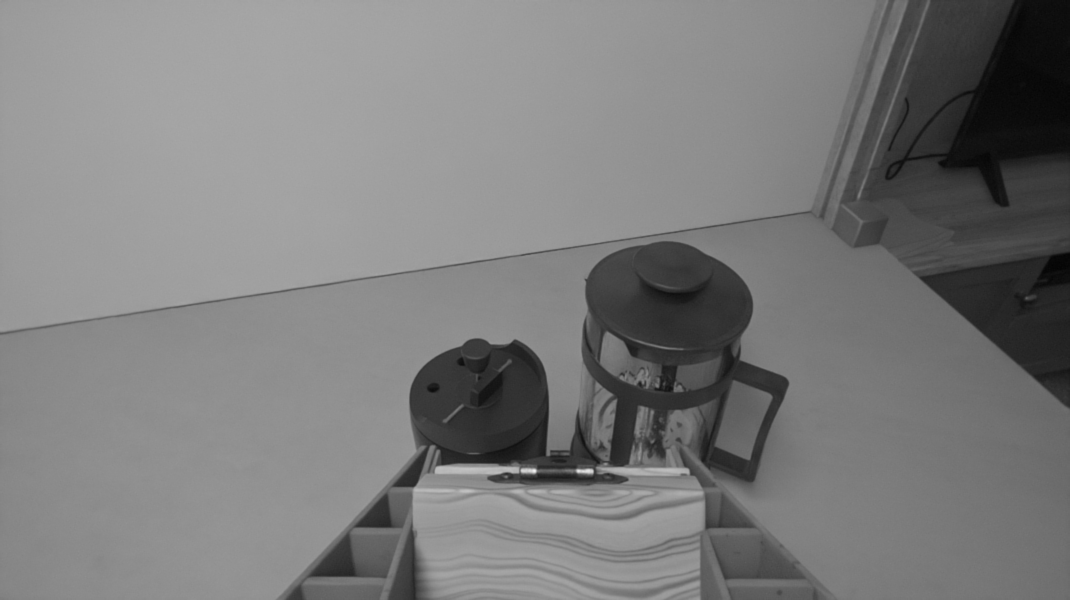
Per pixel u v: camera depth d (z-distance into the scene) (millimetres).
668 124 687
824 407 573
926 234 1229
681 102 675
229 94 560
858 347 630
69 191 575
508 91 621
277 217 640
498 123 638
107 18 504
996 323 1354
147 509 493
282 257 668
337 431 551
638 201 738
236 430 551
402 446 539
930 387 591
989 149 1333
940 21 1404
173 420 559
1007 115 1289
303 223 651
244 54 544
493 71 606
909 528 484
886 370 607
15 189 563
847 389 589
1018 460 530
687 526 142
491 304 676
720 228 784
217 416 562
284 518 488
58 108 533
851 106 716
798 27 656
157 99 548
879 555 468
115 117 548
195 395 580
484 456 319
